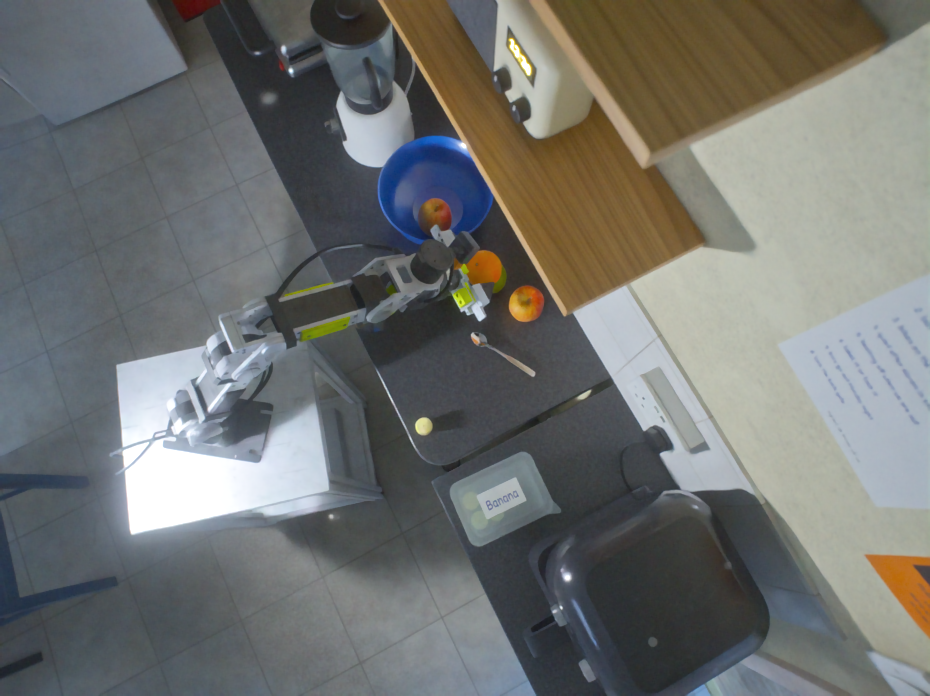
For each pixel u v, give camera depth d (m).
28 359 2.211
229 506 1.223
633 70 0.409
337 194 1.352
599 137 0.760
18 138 2.439
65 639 1.977
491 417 1.228
